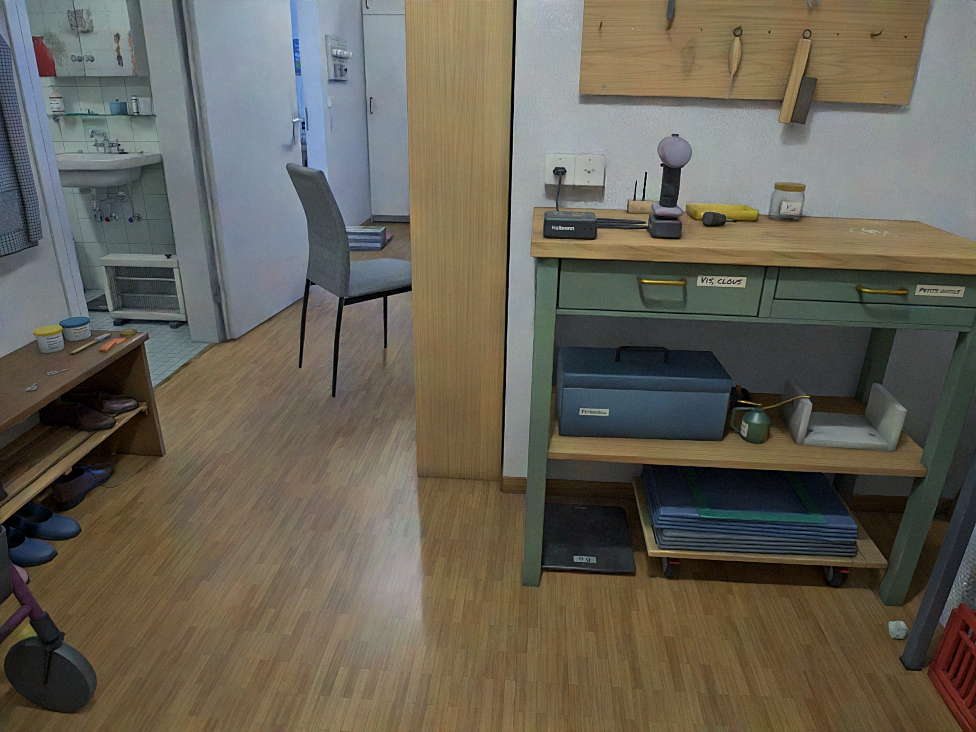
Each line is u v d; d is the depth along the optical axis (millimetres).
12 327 1974
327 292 4153
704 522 1653
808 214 1720
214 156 3015
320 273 2767
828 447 1600
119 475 2169
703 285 1383
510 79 1708
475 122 1756
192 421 2532
